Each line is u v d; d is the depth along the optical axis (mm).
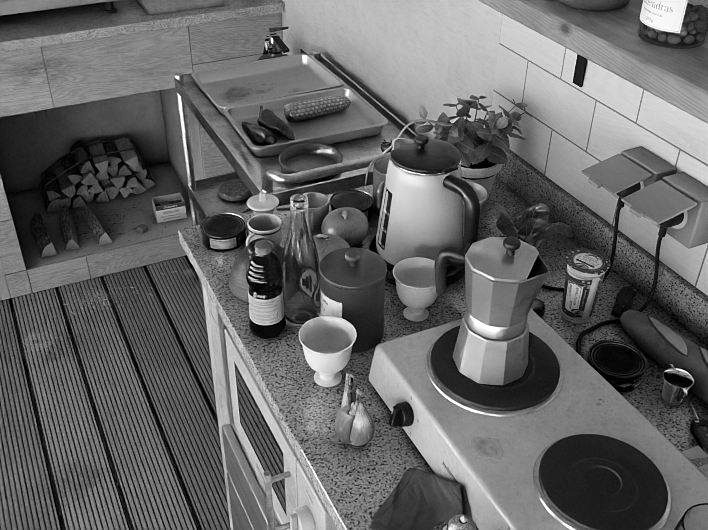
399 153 1361
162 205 3051
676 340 1250
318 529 1248
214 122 2108
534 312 1257
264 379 1237
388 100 2170
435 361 1148
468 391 1100
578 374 1144
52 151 3213
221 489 2189
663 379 1247
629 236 1431
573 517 936
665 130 1294
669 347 1247
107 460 2264
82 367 2604
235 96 2233
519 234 1497
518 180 1676
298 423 1165
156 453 2286
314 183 1815
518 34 1577
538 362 1149
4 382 2509
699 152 1243
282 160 1899
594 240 1501
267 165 1925
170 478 2215
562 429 1060
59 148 3219
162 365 2578
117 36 2527
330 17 2378
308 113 2096
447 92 1886
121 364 2583
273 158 1953
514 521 943
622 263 1447
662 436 1052
